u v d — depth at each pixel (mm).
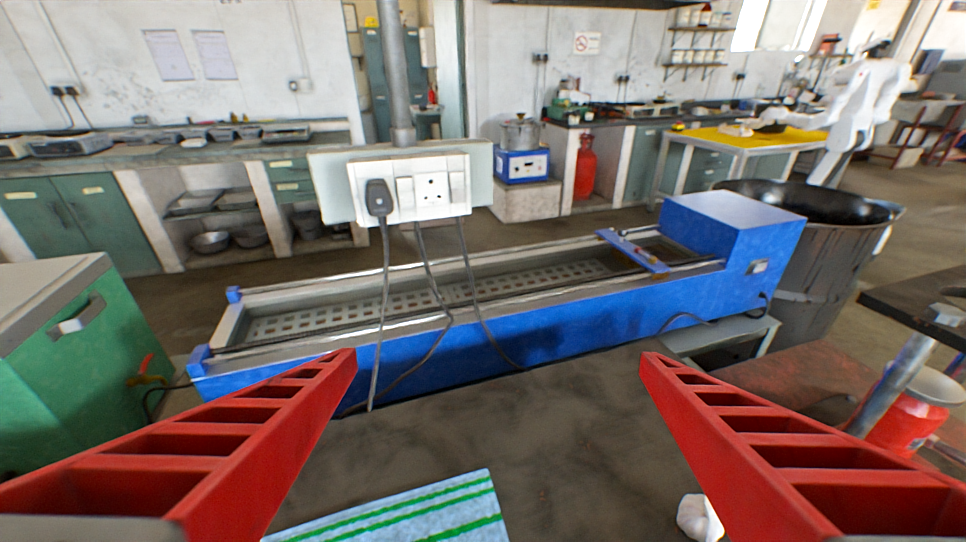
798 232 1102
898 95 5216
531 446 598
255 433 70
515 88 3510
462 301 884
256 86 2878
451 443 604
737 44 5519
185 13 2561
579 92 3728
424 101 5912
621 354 785
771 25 4696
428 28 4864
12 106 2510
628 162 3613
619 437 612
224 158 2459
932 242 3090
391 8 438
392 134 512
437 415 652
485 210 3820
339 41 2909
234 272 2714
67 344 766
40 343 709
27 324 689
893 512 59
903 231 3291
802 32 4711
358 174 471
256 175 2579
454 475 557
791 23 4475
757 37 4855
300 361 767
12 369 650
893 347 1966
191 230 2931
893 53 4847
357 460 579
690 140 3120
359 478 554
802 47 4418
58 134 2252
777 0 4587
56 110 2582
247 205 2728
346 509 515
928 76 5242
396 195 501
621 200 3809
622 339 1079
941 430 823
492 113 3553
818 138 3007
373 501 525
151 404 985
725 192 1300
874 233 1205
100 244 2466
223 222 3177
